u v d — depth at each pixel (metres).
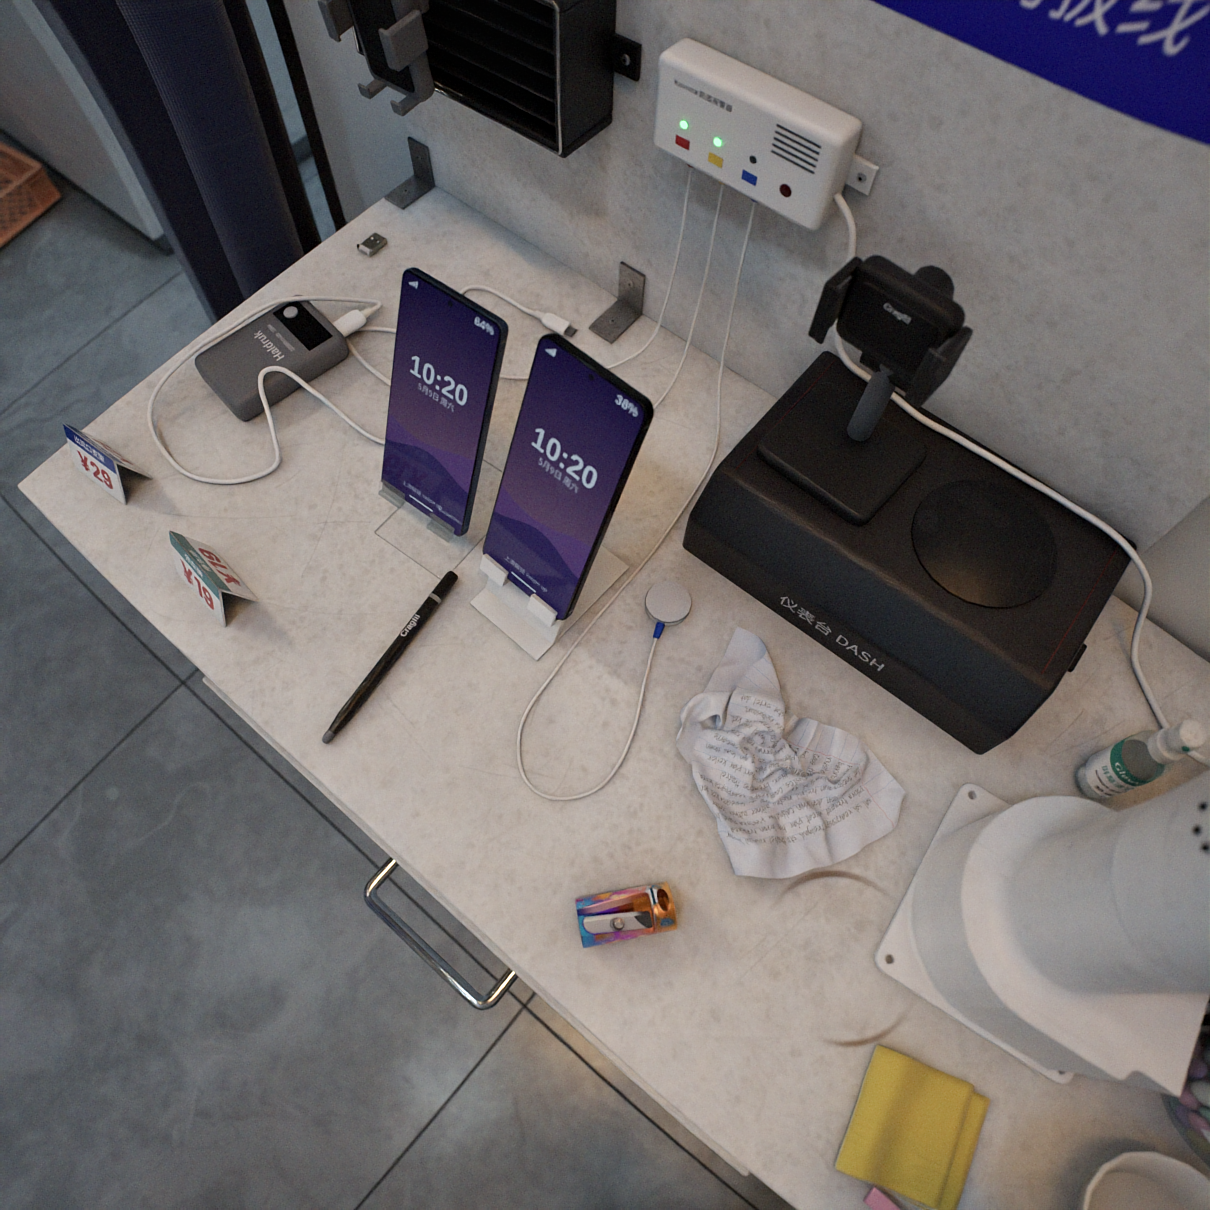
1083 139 0.358
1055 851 0.379
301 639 0.549
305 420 0.621
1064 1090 0.442
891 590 0.493
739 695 0.513
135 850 1.316
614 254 0.636
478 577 0.569
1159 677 0.543
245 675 0.538
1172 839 0.286
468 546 0.579
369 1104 1.174
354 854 1.318
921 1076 0.437
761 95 0.428
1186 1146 0.432
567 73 0.473
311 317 0.634
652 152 0.537
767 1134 0.435
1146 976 0.318
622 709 0.531
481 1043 1.210
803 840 0.493
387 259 0.689
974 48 0.360
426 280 0.451
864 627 0.507
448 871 0.489
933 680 0.496
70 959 1.244
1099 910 0.328
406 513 0.589
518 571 0.520
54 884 1.290
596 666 0.543
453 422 0.493
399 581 0.567
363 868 1.309
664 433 0.620
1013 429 0.508
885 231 0.467
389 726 0.525
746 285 0.569
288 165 0.872
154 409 0.625
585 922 0.458
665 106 0.468
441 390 0.485
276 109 0.812
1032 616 0.483
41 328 1.766
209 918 1.276
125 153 0.790
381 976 1.246
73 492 0.595
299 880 1.301
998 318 0.459
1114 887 0.318
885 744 0.523
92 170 1.702
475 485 0.515
